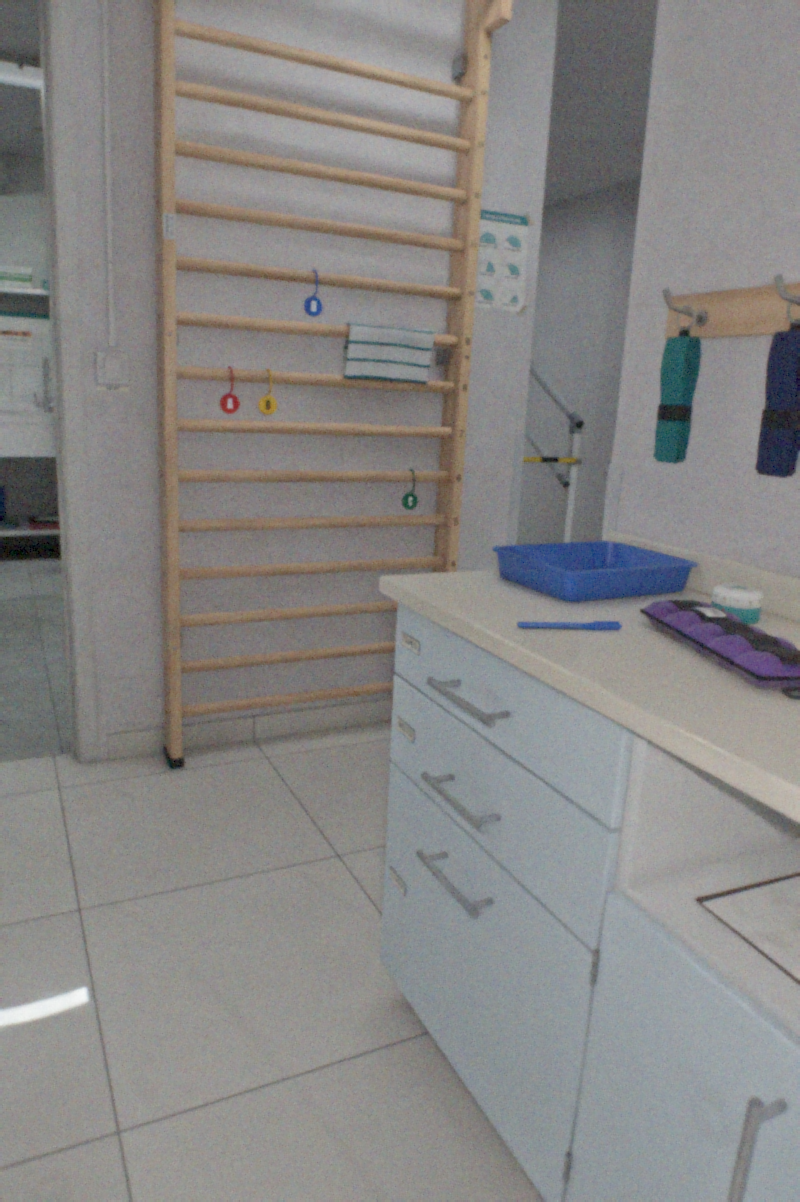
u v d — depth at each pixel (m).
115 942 1.635
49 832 2.024
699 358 1.280
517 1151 1.105
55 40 1.945
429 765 1.273
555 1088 1.013
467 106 2.377
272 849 2.006
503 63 2.471
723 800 0.934
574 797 0.944
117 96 2.043
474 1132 1.244
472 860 1.169
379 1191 1.140
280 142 2.244
